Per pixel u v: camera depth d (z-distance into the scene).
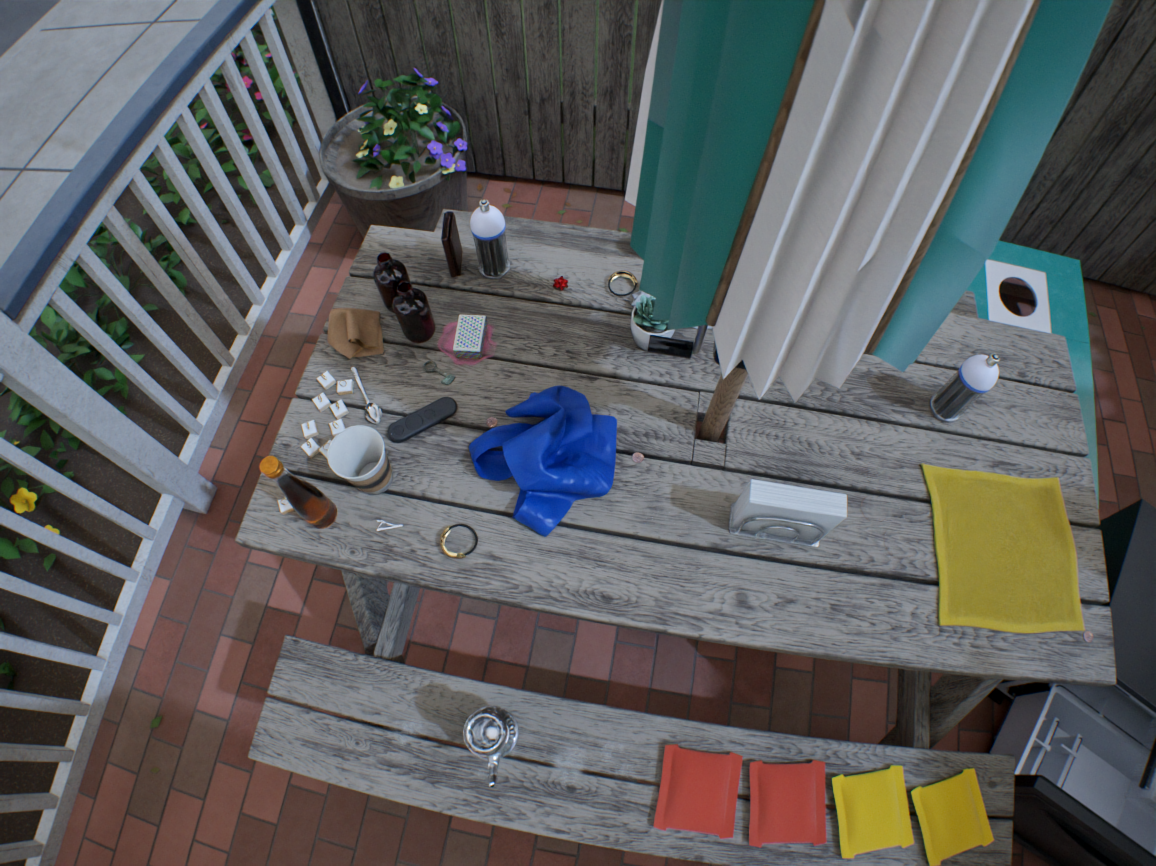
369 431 0.986
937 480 1.044
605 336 1.191
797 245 0.504
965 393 1.026
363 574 1.004
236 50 2.972
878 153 0.421
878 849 1.020
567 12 1.766
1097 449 1.879
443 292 1.243
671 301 0.653
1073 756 1.261
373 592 1.204
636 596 0.967
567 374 1.153
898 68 0.344
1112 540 1.355
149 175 2.530
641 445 1.086
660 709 1.559
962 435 1.102
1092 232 1.994
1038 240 2.100
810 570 0.981
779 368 0.632
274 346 2.086
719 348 0.616
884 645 0.922
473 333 1.160
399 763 1.117
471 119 2.185
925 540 0.999
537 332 1.196
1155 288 2.119
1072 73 0.336
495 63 1.965
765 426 1.101
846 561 0.986
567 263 1.274
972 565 0.972
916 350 0.590
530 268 1.269
